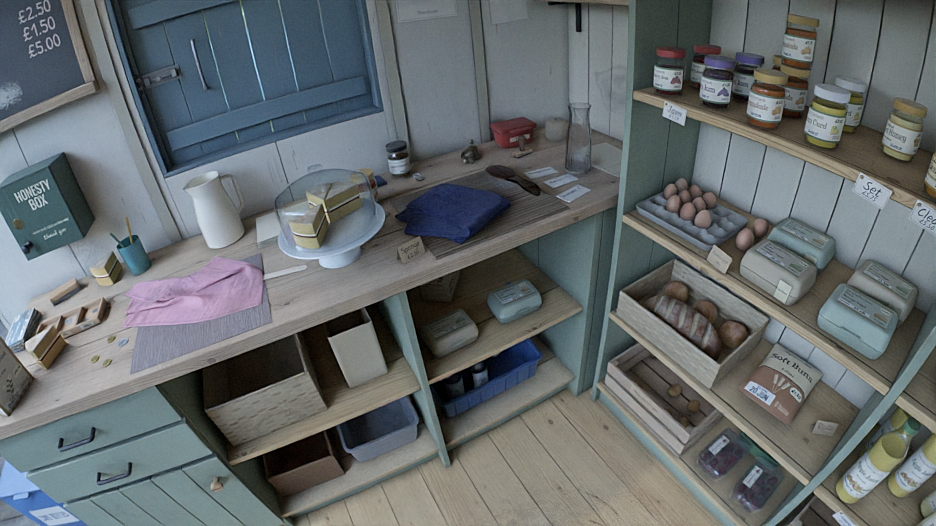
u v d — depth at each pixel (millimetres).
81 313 858
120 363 731
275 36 1087
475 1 1265
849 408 858
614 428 1470
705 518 1116
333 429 1446
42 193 791
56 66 771
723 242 968
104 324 840
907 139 522
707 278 1279
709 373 1000
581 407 1570
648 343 1183
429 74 1320
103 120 904
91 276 1028
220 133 1118
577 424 1508
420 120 1380
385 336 1331
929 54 521
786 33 677
